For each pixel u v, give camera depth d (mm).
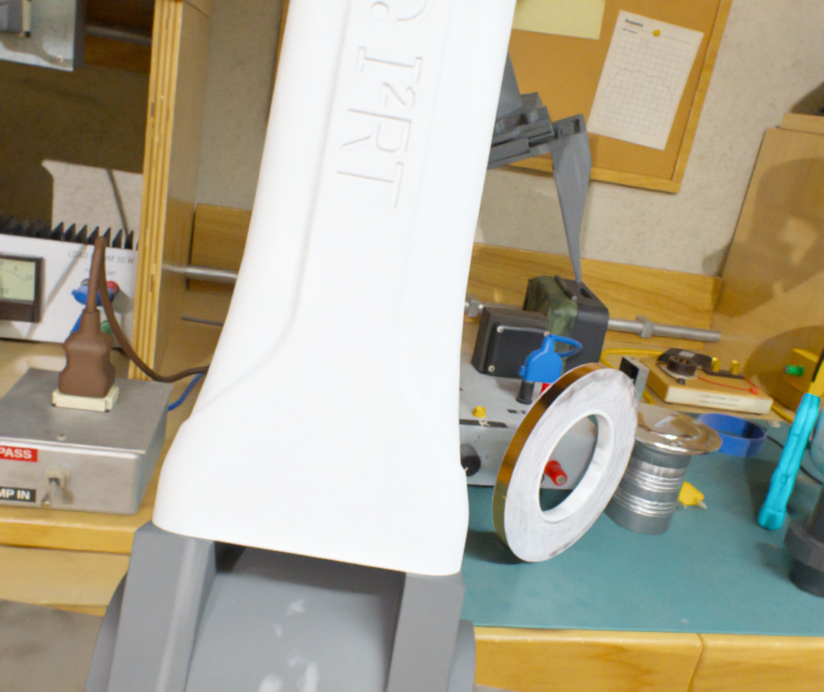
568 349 867
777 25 1048
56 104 930
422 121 161
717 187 1110
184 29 618
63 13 570
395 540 161
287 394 160
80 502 461
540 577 521
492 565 524
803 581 561
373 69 161
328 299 161
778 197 1033
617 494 608
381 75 161
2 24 529
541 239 1091
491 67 165
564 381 490
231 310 166
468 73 163
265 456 160
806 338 954
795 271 986
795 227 995
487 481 618
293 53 163
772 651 501
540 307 914
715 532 624
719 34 1023
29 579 436
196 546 157
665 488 589
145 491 489
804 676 513
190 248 988
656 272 1102
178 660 157
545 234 1089
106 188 971
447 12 161
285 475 160
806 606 544
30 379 516
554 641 468
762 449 815
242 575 171
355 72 160
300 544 161
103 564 459
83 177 962
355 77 160
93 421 477
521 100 472
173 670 157
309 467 161
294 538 161
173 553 157
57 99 928
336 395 161
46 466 451
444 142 163
